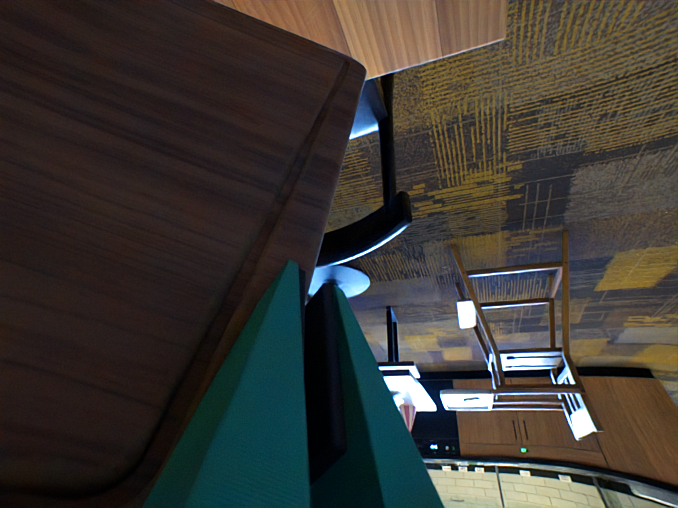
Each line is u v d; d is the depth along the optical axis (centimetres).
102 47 13.4
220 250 7.8
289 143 12.5
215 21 21.0
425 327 327.7
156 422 5.0
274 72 17.6
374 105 82.4
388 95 89.1
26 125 8.8
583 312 282.6
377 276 251.9
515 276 241.2
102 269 6.5
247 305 6.9
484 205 182.8
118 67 12.6
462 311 213.2
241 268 7.9
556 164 157.4
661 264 219.6
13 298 5.6
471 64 122.4
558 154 152.7
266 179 10.4
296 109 15.0
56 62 11.4
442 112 138.9
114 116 10.3
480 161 158.5
